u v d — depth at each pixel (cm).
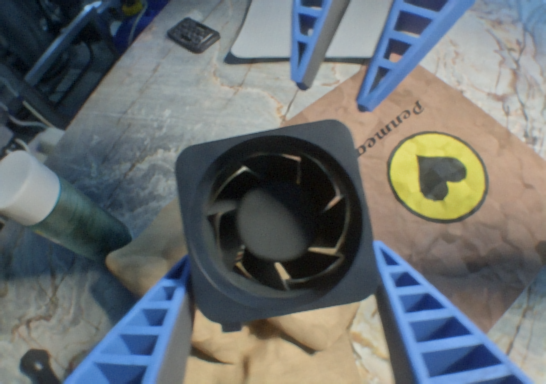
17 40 116.4
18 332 40.0
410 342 8.6
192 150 11.3
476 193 38.4
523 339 30.6
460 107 44.0
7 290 43.1
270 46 53.1
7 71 83.2
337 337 32.2
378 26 51.6
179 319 10.5
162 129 50.8
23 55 123.7
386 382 31.6
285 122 47.4
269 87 50.9
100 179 48.8
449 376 7.4
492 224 36.5
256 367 32.1
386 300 10.3
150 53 59.9
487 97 44.2
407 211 39.0
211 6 63.4
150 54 59.8
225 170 13.2
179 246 33.1
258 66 53.3
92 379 8.8
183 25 60.6
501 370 7.3
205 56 56.6
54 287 42.2
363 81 12.5
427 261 36.1
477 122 42.6
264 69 52.8
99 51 182.3
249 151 12.8
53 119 102.8
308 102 48.5
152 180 47.0
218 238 14.4
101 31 109.5
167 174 47.0
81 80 173.2
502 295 32.9
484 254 35.2
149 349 10.2
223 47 56.9
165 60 58.1
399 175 41.2
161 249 34.1
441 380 7.4
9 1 104.6
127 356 8.9
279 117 48.1
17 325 40.5
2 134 86.8
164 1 109.5
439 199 38.9
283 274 35.7
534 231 35.1
